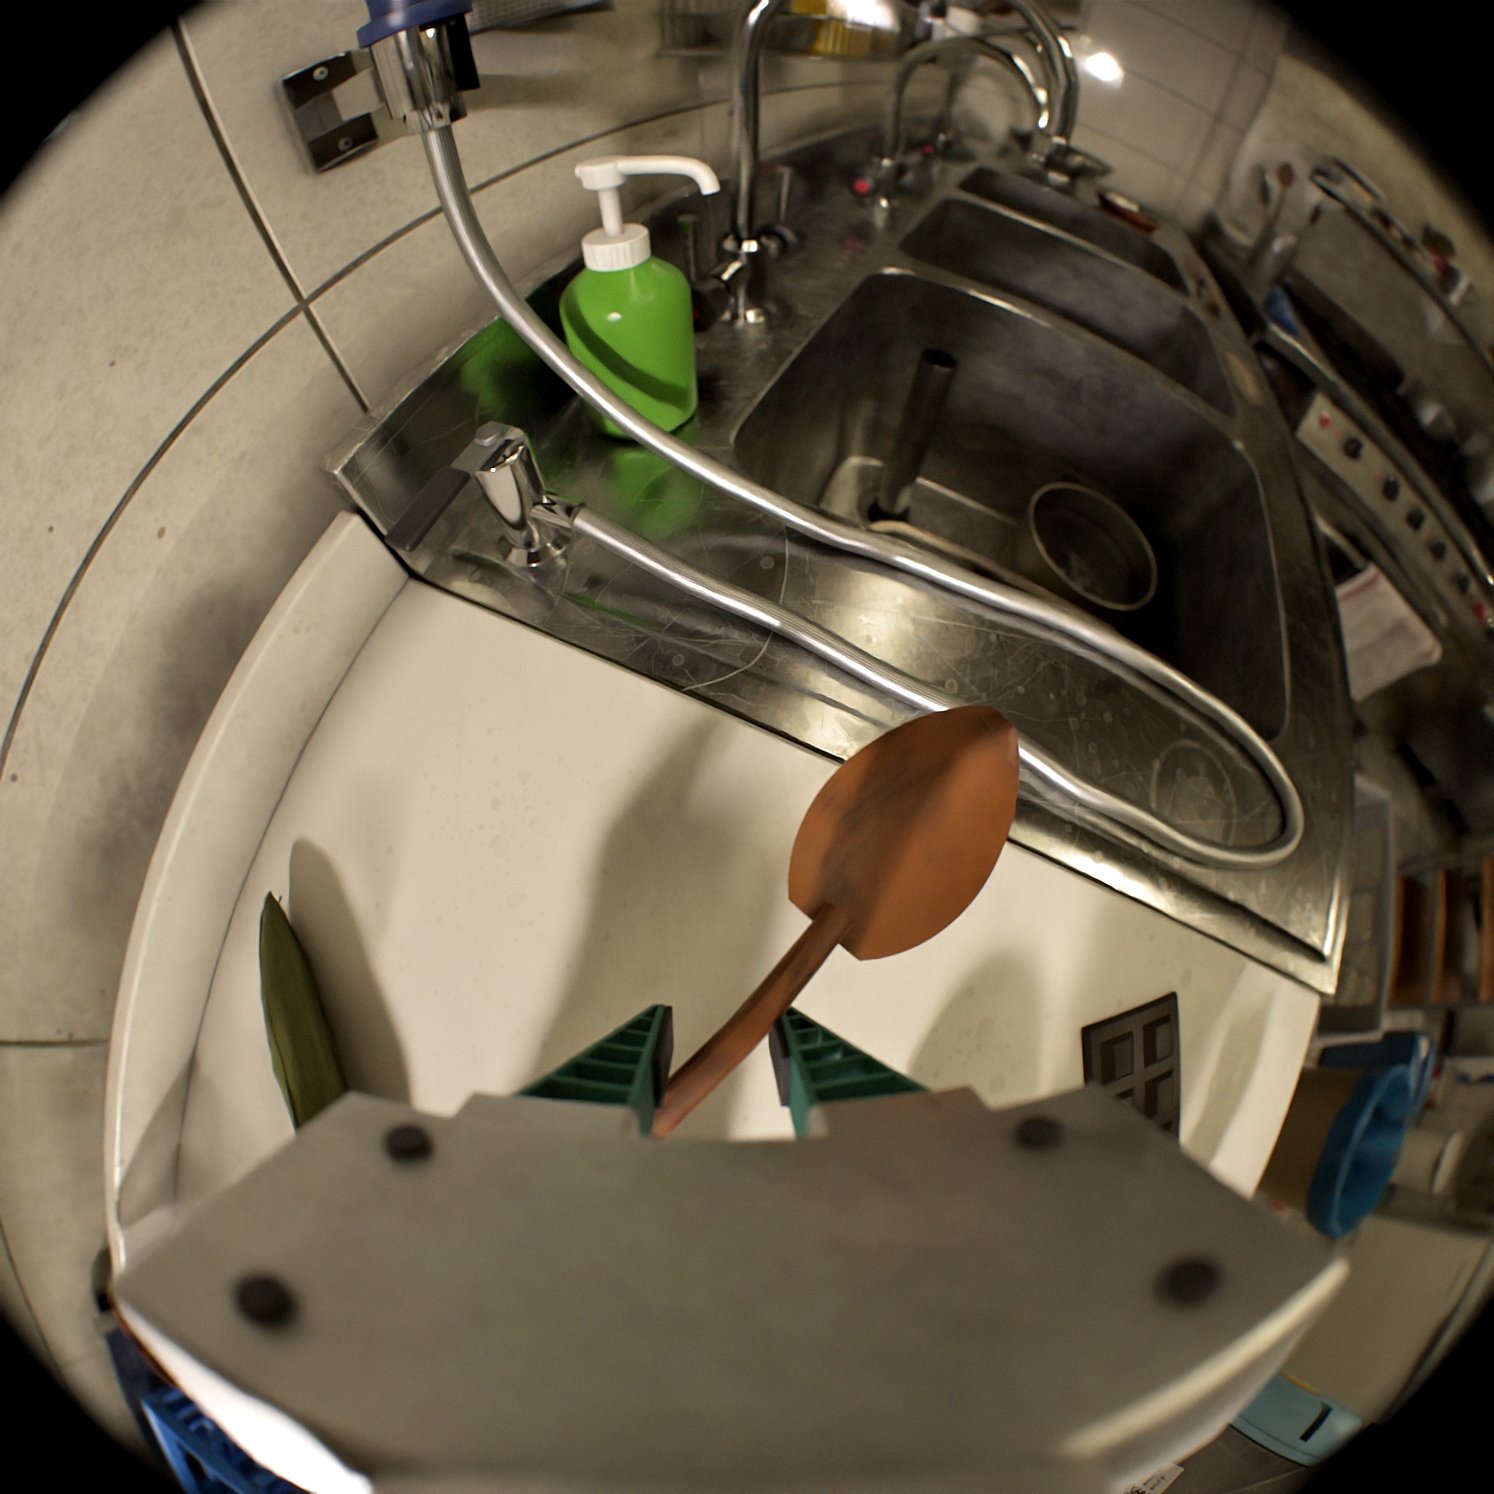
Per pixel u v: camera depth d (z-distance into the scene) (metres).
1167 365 0.565
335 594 0.225
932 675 0.266
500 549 0.281
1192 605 0.432
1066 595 0.503
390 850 0.229
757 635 0.271
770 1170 0.053
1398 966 0.863
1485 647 0.466
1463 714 0.634
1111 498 0.523
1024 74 0.193
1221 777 0.251
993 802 0.141
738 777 0.240
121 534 0.116
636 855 0.231
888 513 0.616
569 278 0.247
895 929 0.140
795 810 0.236
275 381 0.155
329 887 0.223
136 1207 0.113
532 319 0.191
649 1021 0.124
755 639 0.271
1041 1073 0.201
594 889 0.226
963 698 0.263
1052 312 0.621
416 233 0.167
